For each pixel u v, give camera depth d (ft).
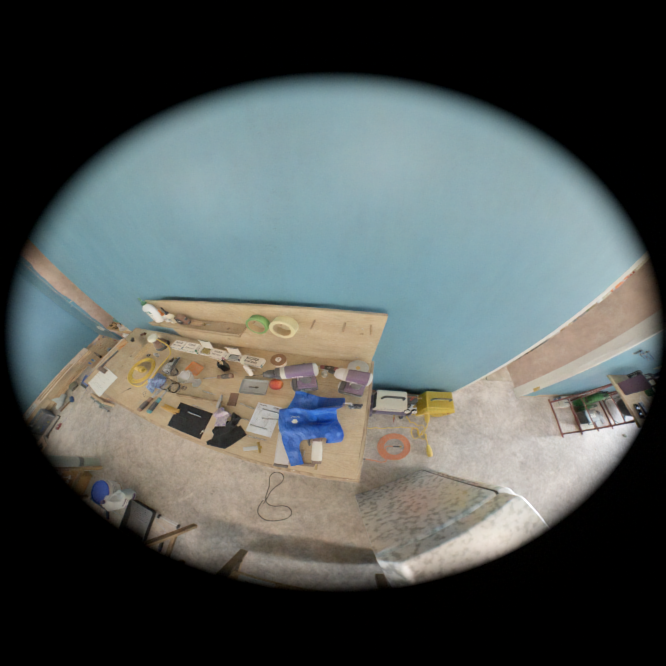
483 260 1.414
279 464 1.853
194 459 3.578
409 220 1.269
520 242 1.137
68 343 5.354
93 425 3.650
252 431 2.235
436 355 3.058
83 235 1.483
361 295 2.146
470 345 2.637
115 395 2.401
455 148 0.675
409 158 0.820
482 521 0.953
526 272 1.365
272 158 0.915
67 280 3.742
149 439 3.778
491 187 0.841
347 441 2.159
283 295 2.340
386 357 3.375
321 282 2.061
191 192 1.151
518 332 2.145
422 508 1.667
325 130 0.710
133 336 3.717
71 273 2.376
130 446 3.461
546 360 3.999
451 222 1.192
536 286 1.455
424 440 4.146
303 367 2.209
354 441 2.157
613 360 2.111
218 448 1.987
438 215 1.169
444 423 4.467
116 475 2.645
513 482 2.758
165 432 4.054
